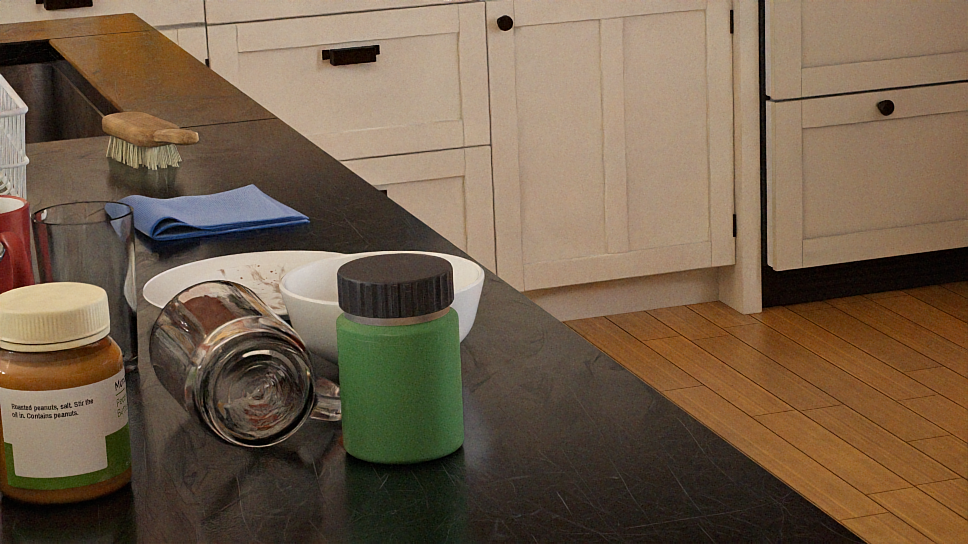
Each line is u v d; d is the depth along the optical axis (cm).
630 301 513.1
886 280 520.0
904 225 509.5
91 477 145.5
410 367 148.6
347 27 468.4
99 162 247.6
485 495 144.7
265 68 466.1
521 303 187.1
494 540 137.3
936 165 508.6
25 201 186.8
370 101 474.6
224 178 237.3
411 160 479.2
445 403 150.5
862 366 468.6
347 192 228.7
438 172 481.6
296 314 166.8
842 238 504.5
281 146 251.8
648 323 504.7
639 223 499.9
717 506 141.2
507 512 141.7
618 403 161.3
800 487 403.1
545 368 169.8
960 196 512.3
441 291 149.3
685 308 514.9
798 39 490.3
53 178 240.7
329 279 175.7
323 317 164.5
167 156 244.5
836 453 419.2
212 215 219.0
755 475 146.2
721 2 492.9
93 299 145.3
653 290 514.3
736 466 147.9
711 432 154.5
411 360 148.5
